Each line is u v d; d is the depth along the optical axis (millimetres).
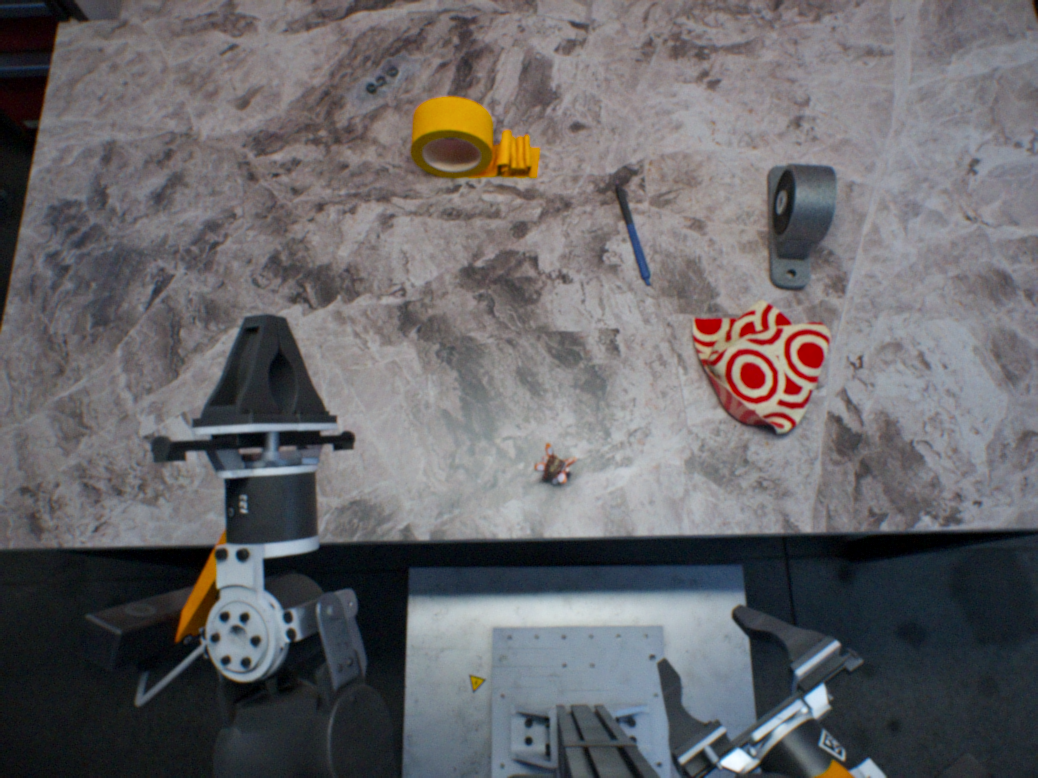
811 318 852
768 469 804
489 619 994
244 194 910
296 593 473
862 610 1439
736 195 897
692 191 900
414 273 876
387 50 965
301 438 502
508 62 957
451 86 948
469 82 949
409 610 999
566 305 862
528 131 928
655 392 830
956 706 1389
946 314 850
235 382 475
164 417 833
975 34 956
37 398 842
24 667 1438
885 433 813
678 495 798
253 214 902
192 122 940
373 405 832
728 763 562
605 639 974
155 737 1399
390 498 803
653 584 1002
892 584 1452
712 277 868
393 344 852
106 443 826
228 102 948
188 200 909
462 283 872
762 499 795
